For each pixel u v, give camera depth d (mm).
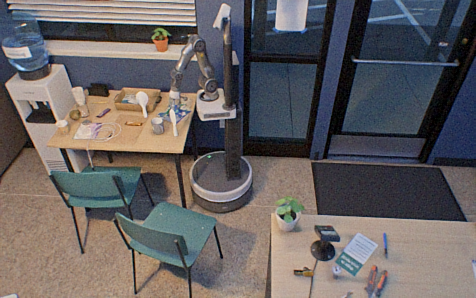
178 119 2658
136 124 2591
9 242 2724
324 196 3100
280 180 3249
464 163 3391
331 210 2984
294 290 1458
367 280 1495
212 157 3108
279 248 1605
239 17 2605
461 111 3025
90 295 2422
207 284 2492
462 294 1454
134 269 2298
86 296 2416
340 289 1464
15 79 2676
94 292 2438
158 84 3003
